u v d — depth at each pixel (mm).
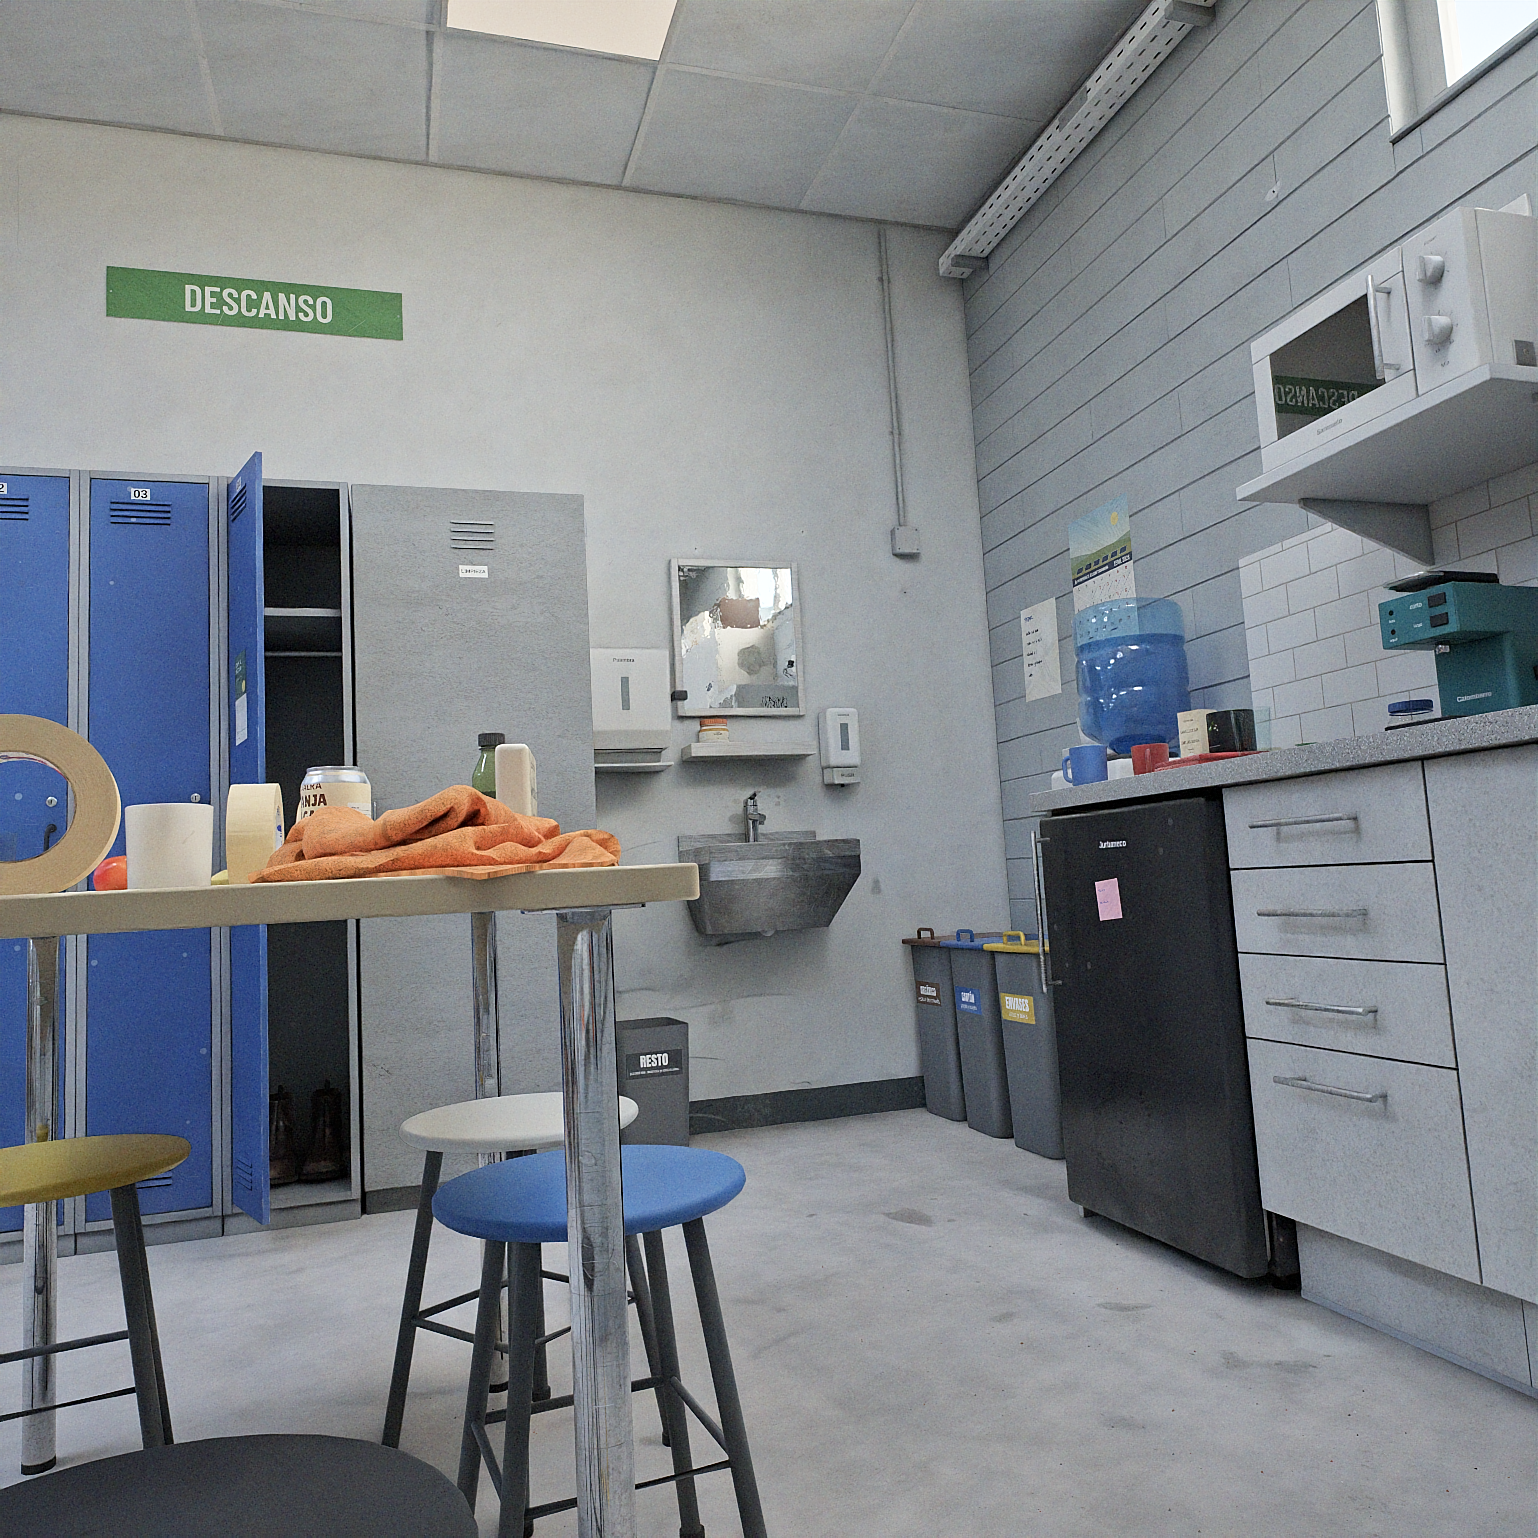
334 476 3434
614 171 3712
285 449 3403
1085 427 3432
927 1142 3251
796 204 3946
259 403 3396
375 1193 2818
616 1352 795
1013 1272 2157
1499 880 1521
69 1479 609
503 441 3594
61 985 2641
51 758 829
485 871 733
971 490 4057
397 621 2950
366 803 1172
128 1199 1397
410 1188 2842
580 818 3027
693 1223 1141
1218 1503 1344
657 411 3752
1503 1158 1524
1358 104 2447
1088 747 2510
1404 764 1661
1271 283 2699
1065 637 3561
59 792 2684
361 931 2840
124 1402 1792
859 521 3917
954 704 3942
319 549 3390
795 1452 1519
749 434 3837
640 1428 1611
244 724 2688
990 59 3292
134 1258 1384
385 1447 627
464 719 2970
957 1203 2631
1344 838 1769
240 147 3465
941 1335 1880
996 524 3948
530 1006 2936
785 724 3756
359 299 3512
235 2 2938
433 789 2928
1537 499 2072
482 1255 1778
